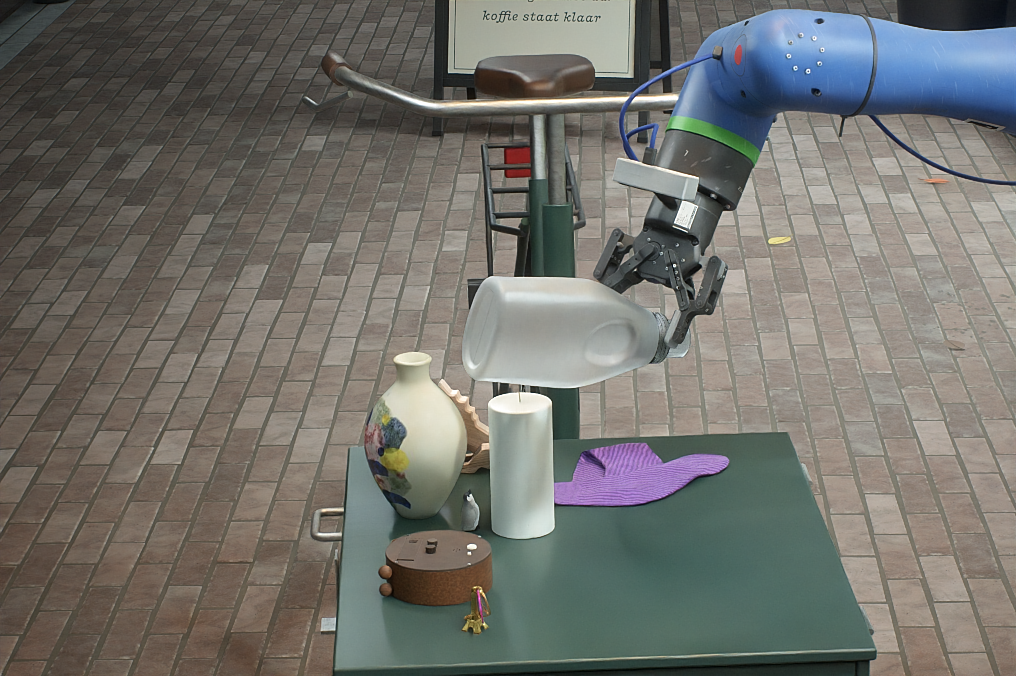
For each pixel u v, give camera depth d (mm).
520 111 3353
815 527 2987
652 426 5380
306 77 8862
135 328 6137
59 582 4663
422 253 6693
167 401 5611
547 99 3354
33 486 5138
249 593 4594
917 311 6098
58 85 8854
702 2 10034
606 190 7271
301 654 4338
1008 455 5158
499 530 2985
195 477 5160
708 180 2763
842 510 4896
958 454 5176
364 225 6982
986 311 6084
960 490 4982
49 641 4418
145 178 7551
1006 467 5093
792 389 5586
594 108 3355
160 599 4580
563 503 3071
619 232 2826
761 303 6191
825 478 5065
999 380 5606
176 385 5716
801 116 8094
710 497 3086
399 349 5924
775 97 2673
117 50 9426
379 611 2791
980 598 4487
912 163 7481
